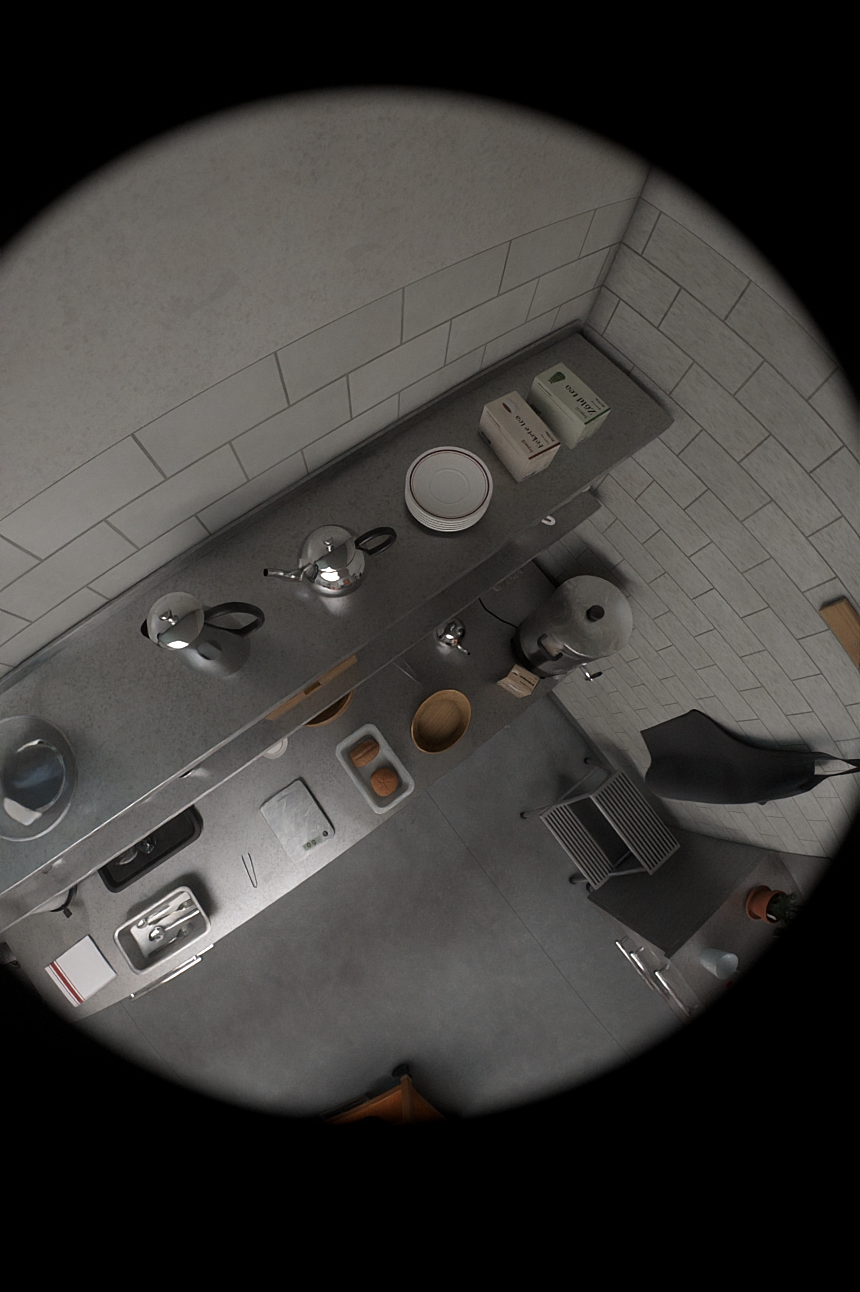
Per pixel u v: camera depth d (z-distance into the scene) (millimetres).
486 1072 1898
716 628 1140
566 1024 1964
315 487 822
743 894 1362
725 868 1512
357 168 398
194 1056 1920
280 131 326
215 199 351
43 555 560
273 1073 1904
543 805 2302
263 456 686
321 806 1488
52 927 1355
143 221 330
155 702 708
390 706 1584
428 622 1115
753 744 1239
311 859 1438
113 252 337
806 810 1147
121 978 1312
